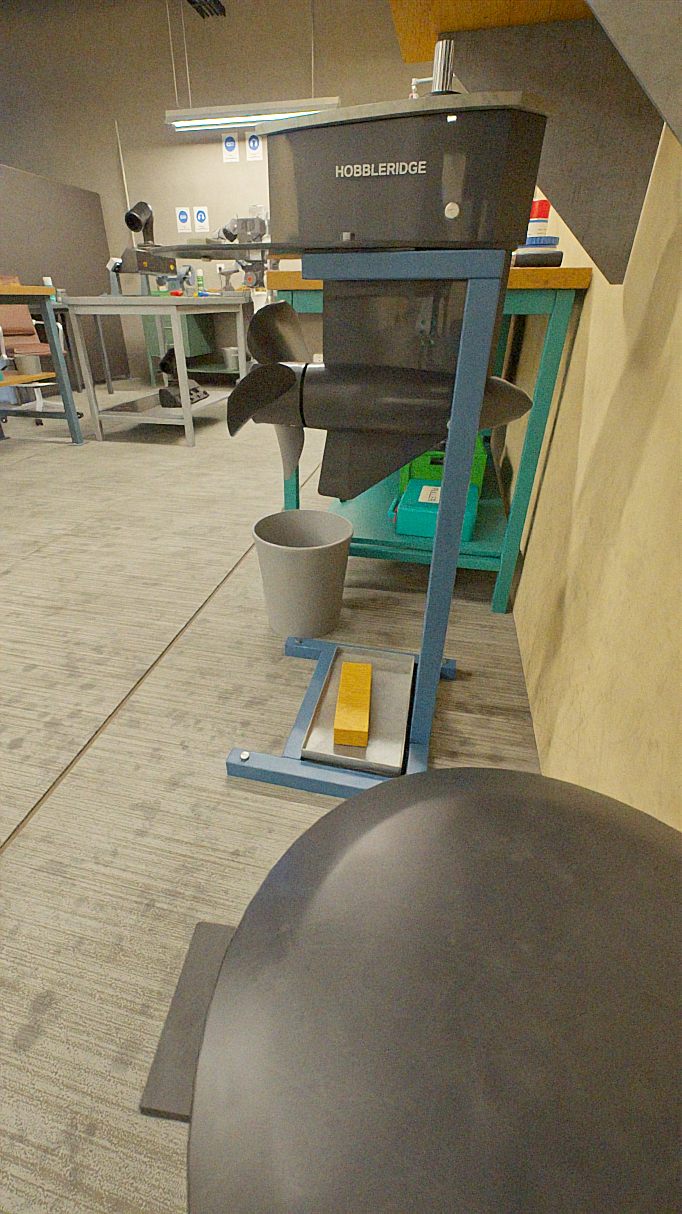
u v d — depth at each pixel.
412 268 0.650
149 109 4.874
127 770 1.043
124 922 0.788
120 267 2.936
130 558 1.894
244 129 4.780
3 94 5.093
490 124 0.599
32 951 0.753
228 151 4.889
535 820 0.283
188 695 1.240
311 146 0.667
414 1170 0.168
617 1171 0.165
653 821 0.297
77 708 1.200
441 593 0.867
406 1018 0.202
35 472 2.830
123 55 4.721
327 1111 0.182
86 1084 0.626
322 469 0.898
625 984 0.210
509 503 1.909
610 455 0.850
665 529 0.619
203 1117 0.190
